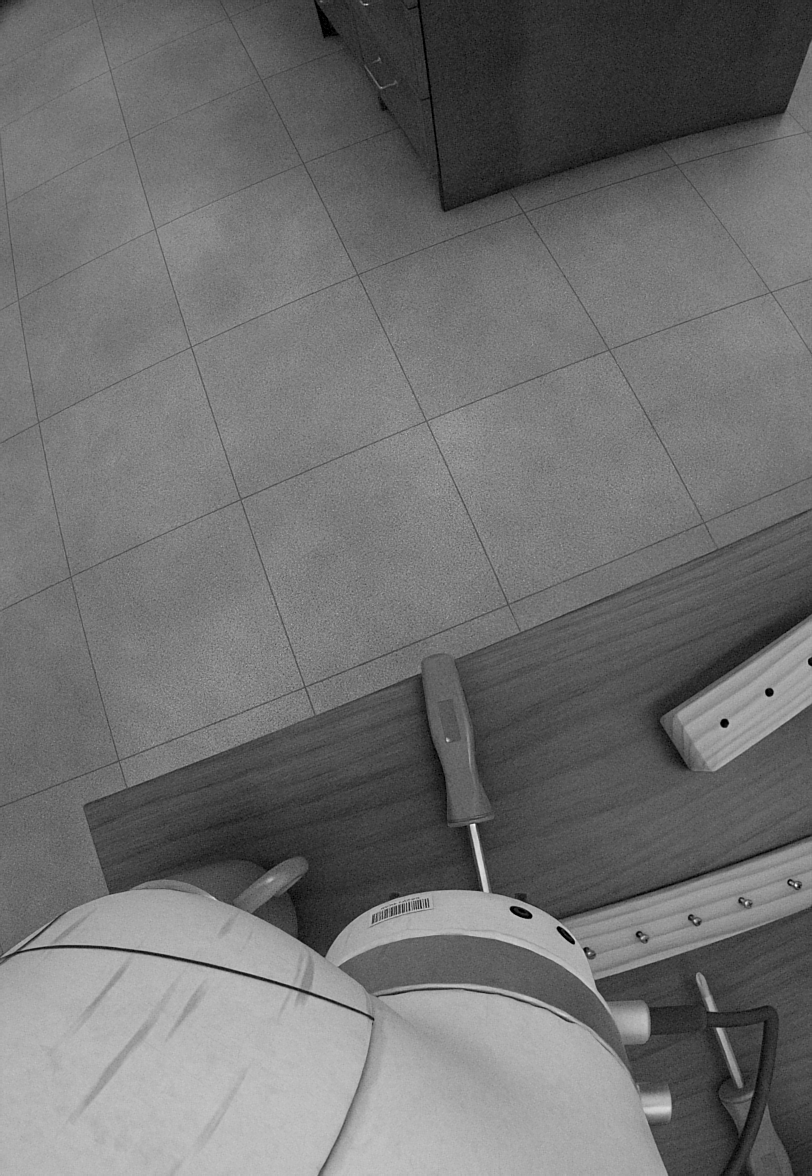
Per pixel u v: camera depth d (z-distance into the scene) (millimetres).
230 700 1308
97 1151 50
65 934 78
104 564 1409
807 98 1445
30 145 1771
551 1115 86
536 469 1323
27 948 76
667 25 1126
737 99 1368
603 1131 88
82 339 1552
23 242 1668
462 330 1411
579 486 1304
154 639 1357
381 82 1380
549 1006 117
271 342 1469
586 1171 77
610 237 1416
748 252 1366
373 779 405
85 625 1386
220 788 417
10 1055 56
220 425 1441
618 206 1432
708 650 394
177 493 1420
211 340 1494
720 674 390
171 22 1823
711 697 350
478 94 1196
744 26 1156
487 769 398
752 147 1427
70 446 1488
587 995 130
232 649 1330
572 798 387
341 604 1319
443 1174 65
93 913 84
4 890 1288
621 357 1350
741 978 350
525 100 1241
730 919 349
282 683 1302
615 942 355
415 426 1377
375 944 141
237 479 1407
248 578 1356
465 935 137
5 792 1333
